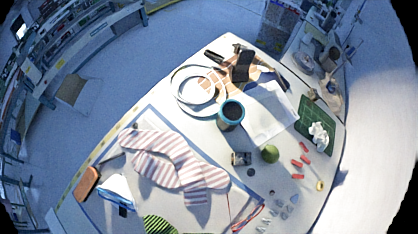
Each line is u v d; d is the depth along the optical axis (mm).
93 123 1274
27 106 1044
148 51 1713
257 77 584
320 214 344
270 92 544
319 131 477
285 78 600
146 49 1731
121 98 1411
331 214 281
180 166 420
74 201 322
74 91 1429
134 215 347
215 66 579
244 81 562
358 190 217
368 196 141
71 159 1074
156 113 499
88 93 1230
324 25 1010
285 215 349
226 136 477
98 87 1375
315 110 535
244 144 467
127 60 1646
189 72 580
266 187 406
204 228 346
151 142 446
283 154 454
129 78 1523
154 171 409
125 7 1412
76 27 2323
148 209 362
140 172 393
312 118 516
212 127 488
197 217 362
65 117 1272
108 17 1314
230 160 444
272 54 1805
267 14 1495
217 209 375
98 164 398
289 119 511
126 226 324
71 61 1701
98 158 415
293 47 754
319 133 469
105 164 409
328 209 320
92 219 307
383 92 229
